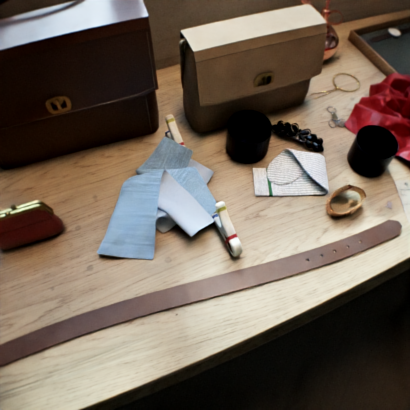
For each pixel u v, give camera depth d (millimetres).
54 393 514
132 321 571
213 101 668
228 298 592
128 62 586
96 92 612
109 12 542
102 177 702
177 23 775
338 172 713
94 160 721
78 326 562
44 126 643
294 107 795
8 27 529
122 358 543
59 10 549
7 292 588
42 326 563
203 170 690
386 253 631
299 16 639
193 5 754
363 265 620
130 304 581
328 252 628
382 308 1439
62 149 708
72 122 656
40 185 692
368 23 962
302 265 616
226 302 589
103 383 524
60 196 680
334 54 888
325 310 1139
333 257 623
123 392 520
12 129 627
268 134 718
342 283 604
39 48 522
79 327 561
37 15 544
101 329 564
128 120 699
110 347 551
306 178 701
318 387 1295
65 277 604
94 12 542
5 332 556
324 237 646
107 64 577
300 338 1385
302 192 685
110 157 725
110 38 545
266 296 594
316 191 687
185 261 622
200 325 570
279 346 1370
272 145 743
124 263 618
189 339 559
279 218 663
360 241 640
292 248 635
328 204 653
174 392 1286
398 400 1262
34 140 663
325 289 600
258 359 1346
